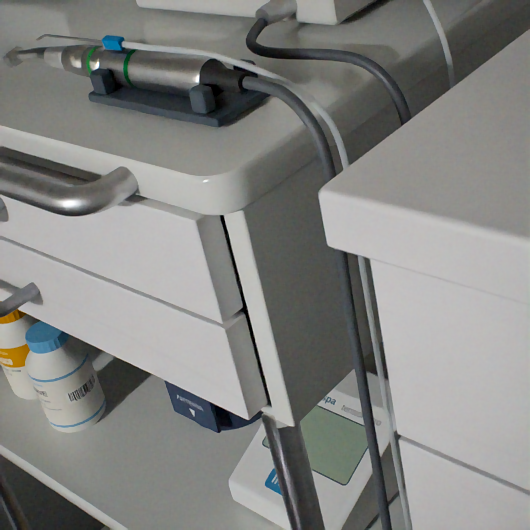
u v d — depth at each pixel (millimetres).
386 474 724
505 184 331
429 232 326
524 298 312
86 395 878
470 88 407
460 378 376
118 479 827
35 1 773
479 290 330
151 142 475
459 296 351
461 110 390
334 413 748
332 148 484
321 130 442
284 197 463
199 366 520
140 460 843
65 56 554
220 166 435
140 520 780
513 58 426
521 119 372
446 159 356
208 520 766
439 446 411
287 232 472
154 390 925
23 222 577
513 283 312
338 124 476
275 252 468
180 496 795
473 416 383
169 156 456
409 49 516
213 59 478
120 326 562
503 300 336
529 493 389
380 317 390
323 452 732
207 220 451
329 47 543
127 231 494
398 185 346
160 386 928
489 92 400
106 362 981
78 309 591
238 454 825
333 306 519
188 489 800
